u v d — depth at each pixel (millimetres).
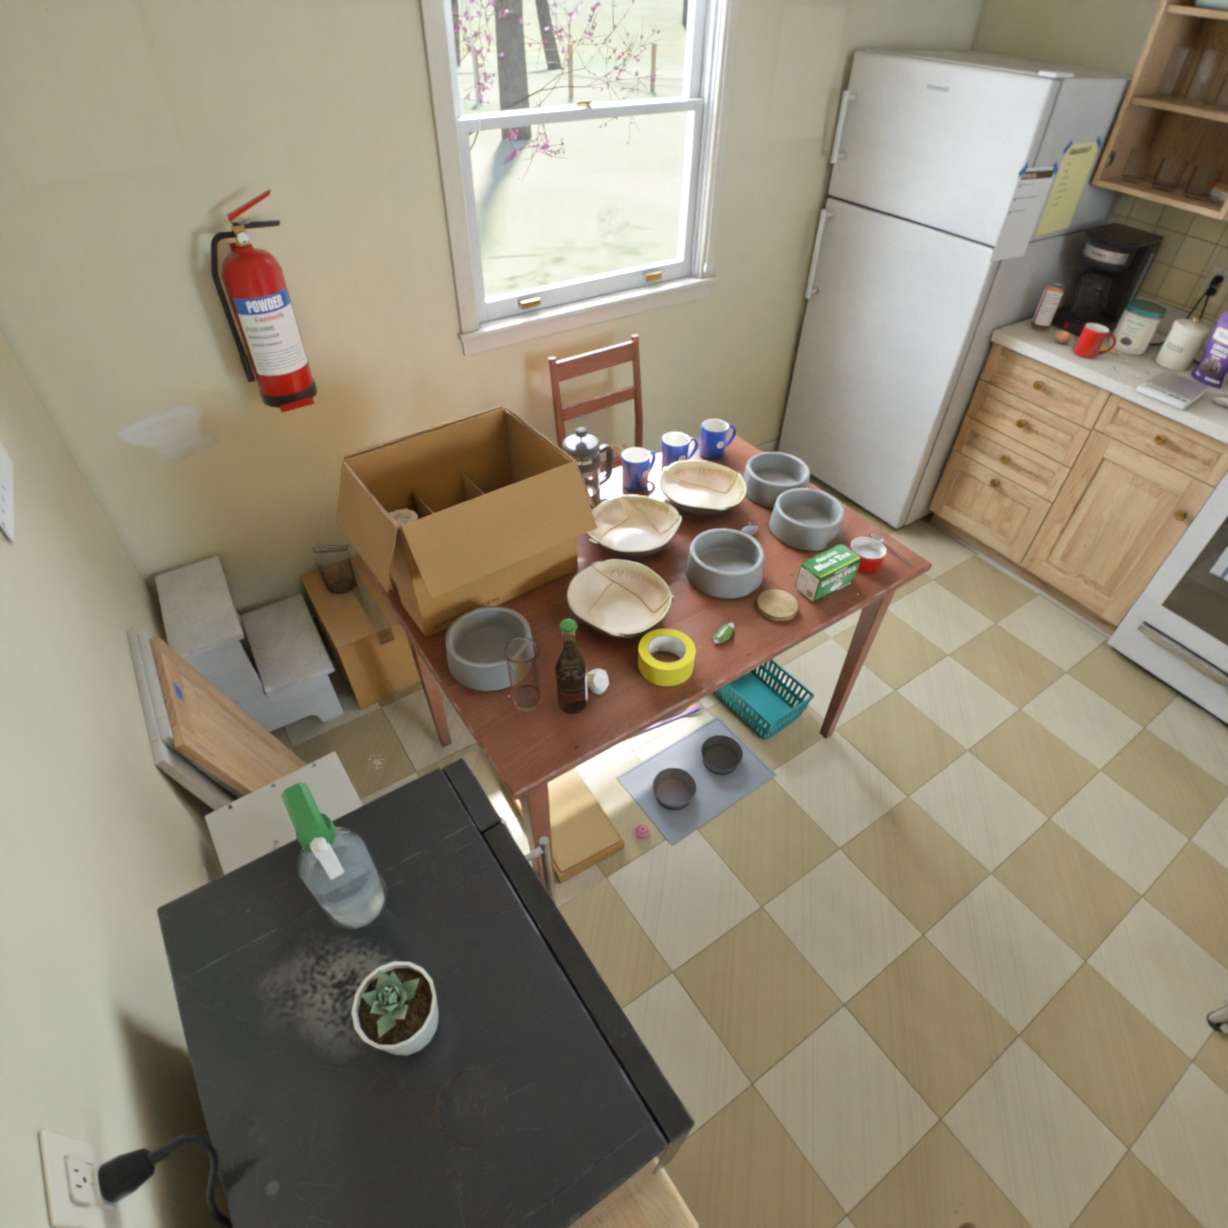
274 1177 572
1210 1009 1635
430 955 714
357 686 2235
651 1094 628
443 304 2086
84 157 1413
